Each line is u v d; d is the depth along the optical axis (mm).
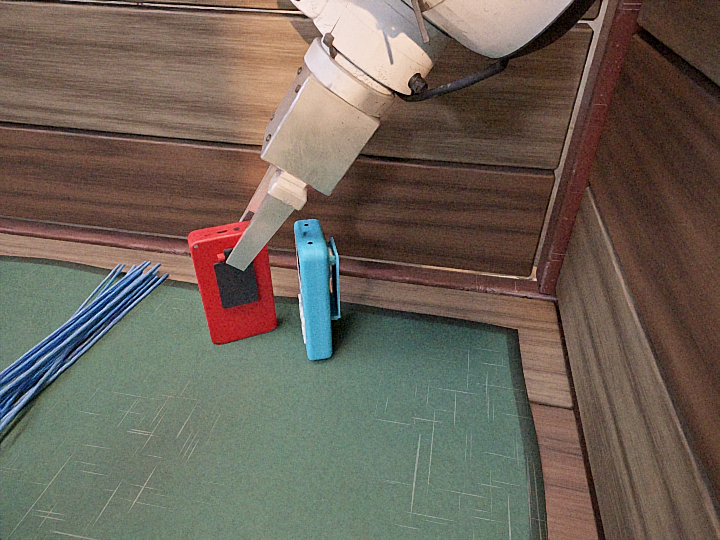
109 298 530
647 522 270
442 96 460
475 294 563
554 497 370
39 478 381
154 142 552
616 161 388
